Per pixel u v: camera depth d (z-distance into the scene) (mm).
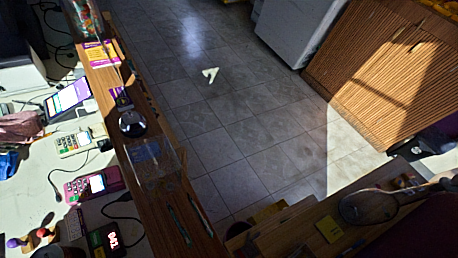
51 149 636
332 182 1805
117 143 500
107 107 552
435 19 1402
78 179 570
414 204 692
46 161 615
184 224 422
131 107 557
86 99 649
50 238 498
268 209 1603
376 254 525
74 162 624
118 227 533
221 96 2187
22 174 587
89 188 563
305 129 2089
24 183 575
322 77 2284
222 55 2559
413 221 601
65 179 594
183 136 1867
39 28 864
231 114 2073
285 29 2354
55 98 683
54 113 660
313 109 2257
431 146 1682
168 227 416
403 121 1780
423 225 544
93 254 482
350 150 2020
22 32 790
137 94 589
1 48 649
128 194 514
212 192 1626
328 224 612
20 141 604
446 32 1381
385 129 1925
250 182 1710
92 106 640
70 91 678
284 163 1848
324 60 2195
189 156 1767
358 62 1918
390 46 1672
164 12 2911
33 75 688
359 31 1821
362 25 1786
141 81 978
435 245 429
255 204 1618
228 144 1880
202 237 414
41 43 783
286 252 565
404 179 740
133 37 2529
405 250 471
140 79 1012
